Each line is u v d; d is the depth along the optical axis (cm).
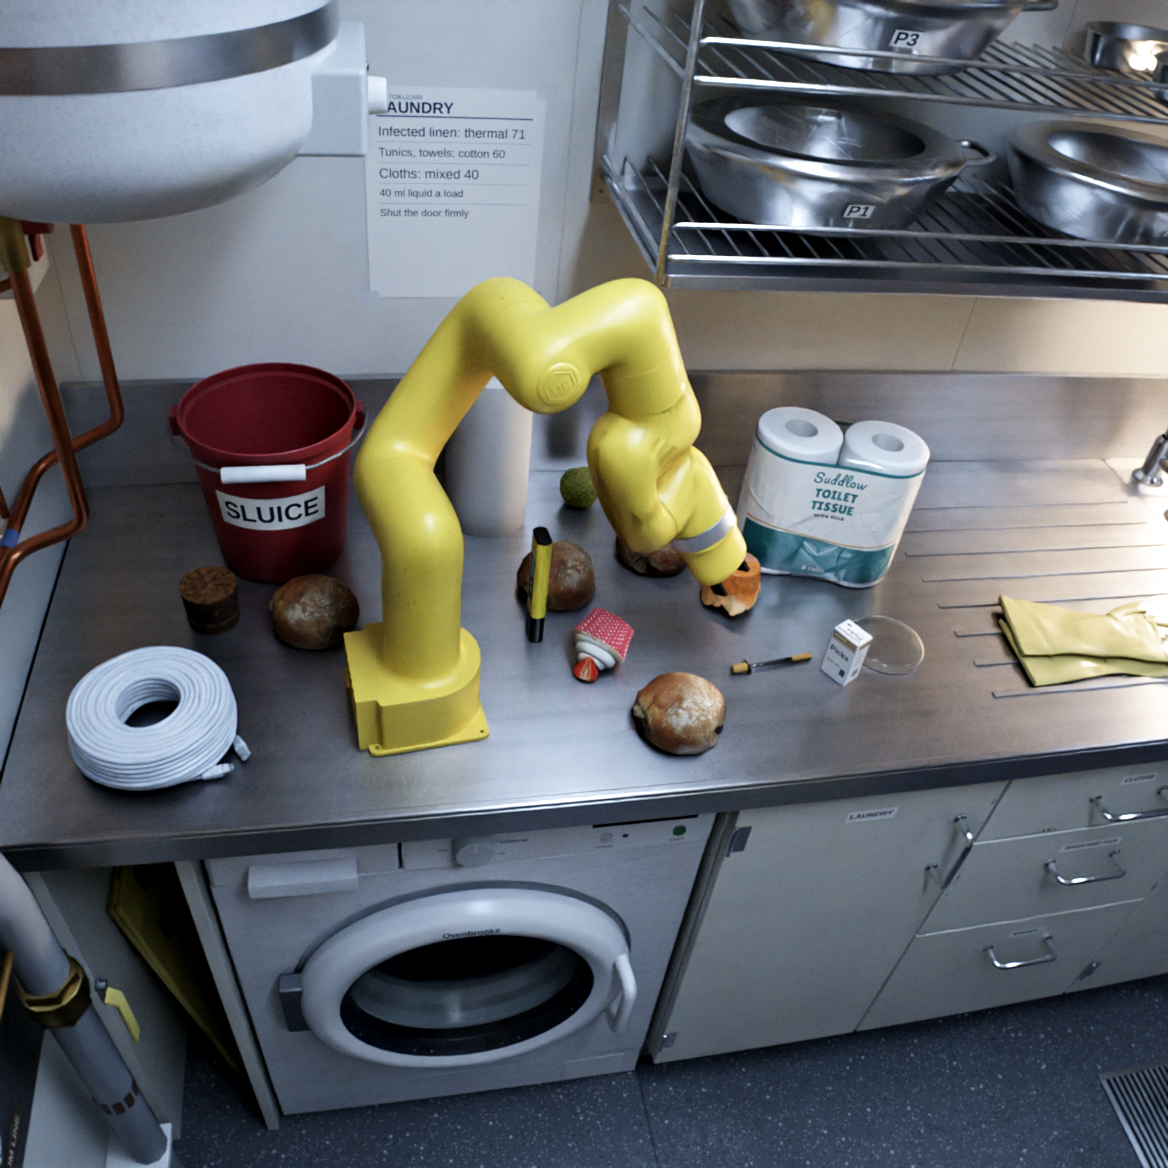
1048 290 109.5
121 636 116.5
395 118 113.1
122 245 116.9
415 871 118.1
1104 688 125.2
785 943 140.8
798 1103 171.2
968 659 126.9
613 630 115.8
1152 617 134.0
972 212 129.7
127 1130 118.4
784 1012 157.5
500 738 110.6
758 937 138.0
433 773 106.2
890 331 144.7
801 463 123.4
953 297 142.6
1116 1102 174.2
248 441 128.9
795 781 109.2
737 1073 174.4
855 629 118.5
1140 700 124.1
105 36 61.4
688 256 99.0
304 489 116.2
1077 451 165.3
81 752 98.1
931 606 134.1
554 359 86.2
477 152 117.4
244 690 112.2
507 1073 162.9
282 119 73.1
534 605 117.9
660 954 143.2
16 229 75.7
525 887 126.3
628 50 112.6
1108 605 137.8
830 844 124.6
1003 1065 178.9
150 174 68.4
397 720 104.5
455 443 128.0
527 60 111.5
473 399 101.7
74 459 90.6
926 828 126.4
